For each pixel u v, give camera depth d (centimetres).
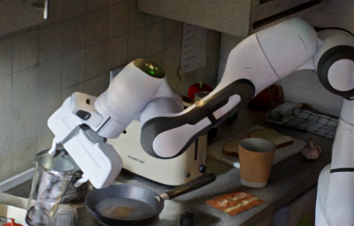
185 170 273.3
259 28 287.9
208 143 305.3
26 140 274.2
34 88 271.3
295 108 327.6
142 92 213.0
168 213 259.9
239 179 283.2
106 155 218.5
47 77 274.8
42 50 270.0
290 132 317.7
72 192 259.3
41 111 276.5
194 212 261.4
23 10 212.9
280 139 305.6
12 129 268.0
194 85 325.4
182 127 209.8
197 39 335.6
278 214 283.9
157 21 312.9
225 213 263.3
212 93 210.2
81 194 261.1
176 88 332.7
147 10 300.2
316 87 333.1
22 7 212.4
